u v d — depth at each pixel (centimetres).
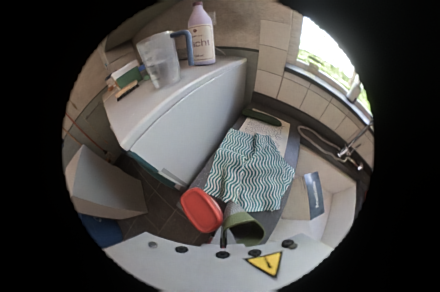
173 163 25.4
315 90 28.3
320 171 39.9
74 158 29.9
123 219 86.5
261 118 42.9
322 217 34.7
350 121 21.1
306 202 27.3
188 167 33.3
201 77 20.4
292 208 35.8
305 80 28.6
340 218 21.2
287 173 31.0
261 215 25.3
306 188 29.3
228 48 36.7
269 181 29.3
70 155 39.7
